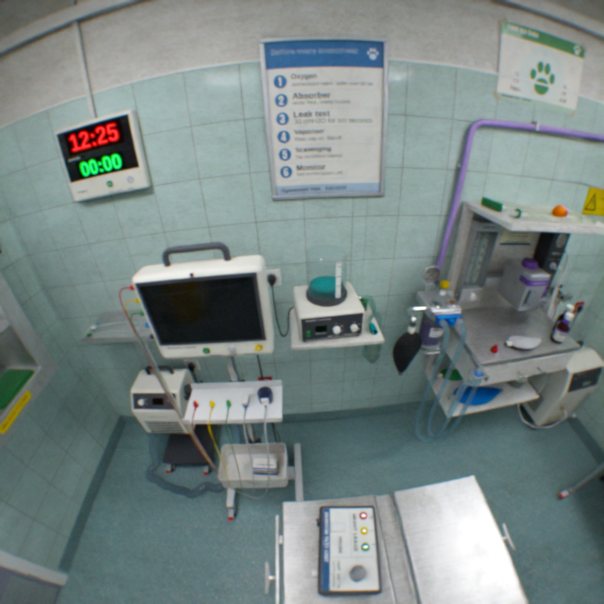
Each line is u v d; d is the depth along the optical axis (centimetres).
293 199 106.8
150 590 100.3
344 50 76.5
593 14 58.3
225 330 72.4
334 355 154.6
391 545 61.0
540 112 84.7
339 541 57.6
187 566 112.2
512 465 142.7
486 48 73.6
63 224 104.9
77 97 77.4
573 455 137.4
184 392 133.8
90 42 67.8
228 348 75.9
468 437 164.9
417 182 103.7
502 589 44.6
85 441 142.7
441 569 51.9
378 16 70.1
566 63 71.7
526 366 108.8
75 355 145.7
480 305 136.0
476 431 167.6
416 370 165.7
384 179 103.1
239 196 105.1
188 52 74.8
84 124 80.3
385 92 84.0
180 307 67.8
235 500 143.9
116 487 146.5
